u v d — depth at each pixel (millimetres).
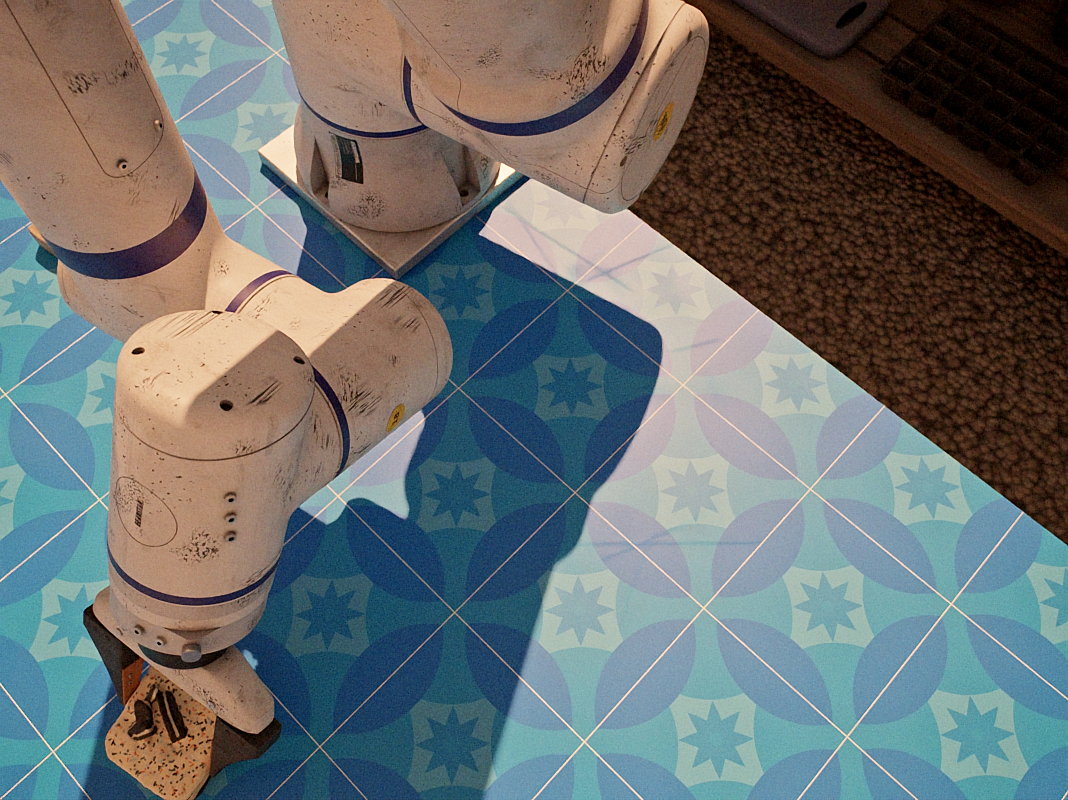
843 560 784
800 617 764
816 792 709
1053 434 1635
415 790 708
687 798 707
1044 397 1665
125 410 478
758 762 717
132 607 552
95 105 470
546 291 891
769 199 1841
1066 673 747
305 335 588
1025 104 1620
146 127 508
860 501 806
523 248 911
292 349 521
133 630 560
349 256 906
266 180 943
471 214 918
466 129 706
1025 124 1637
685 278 898
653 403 843
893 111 1677
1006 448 1624
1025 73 1690
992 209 1834
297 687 738
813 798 707
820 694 739
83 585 771
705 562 782
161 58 1010
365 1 678
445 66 566
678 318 880
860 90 1697
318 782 710
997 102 1648
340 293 656
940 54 1667
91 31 446
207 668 613
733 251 1789
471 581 774
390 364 615
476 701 735
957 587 775
